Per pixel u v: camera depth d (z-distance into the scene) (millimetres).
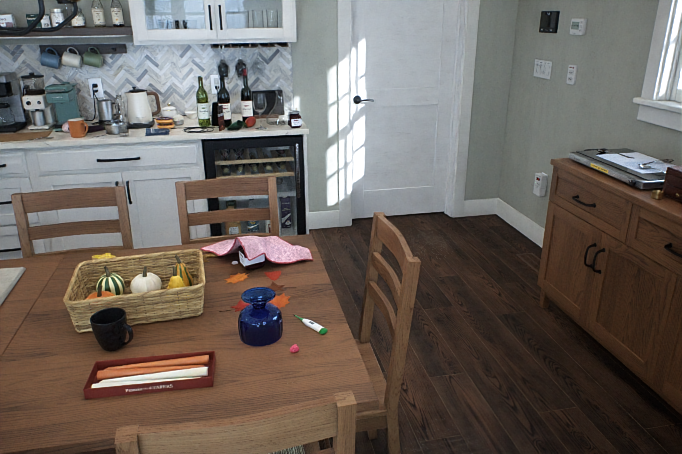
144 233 3410
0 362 1411
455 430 2232
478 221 4404
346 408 973
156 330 1545
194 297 1570
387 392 1672
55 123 3523
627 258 2374
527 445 2153
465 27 3974
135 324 1567
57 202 2145
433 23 4036
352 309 3134
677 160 2680
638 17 2856
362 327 1995
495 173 4442
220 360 1410
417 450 2133
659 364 2239
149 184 3310
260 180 2281
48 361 1413
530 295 3269
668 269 2157
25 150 3118
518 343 2805
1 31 1219
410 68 4120
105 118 3417
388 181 4409
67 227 2174
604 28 3115
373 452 2126
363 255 3817
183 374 1327
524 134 4048
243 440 940
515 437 2194
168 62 3662
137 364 1365
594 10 3186
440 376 2559
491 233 4168
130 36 3569
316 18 3754
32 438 1159
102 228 2200
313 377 1342
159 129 3308
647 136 2859
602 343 2628
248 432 937
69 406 1252
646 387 2474
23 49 3470
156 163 3265
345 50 3849
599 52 3172
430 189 4495
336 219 4295
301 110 3955
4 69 3488
